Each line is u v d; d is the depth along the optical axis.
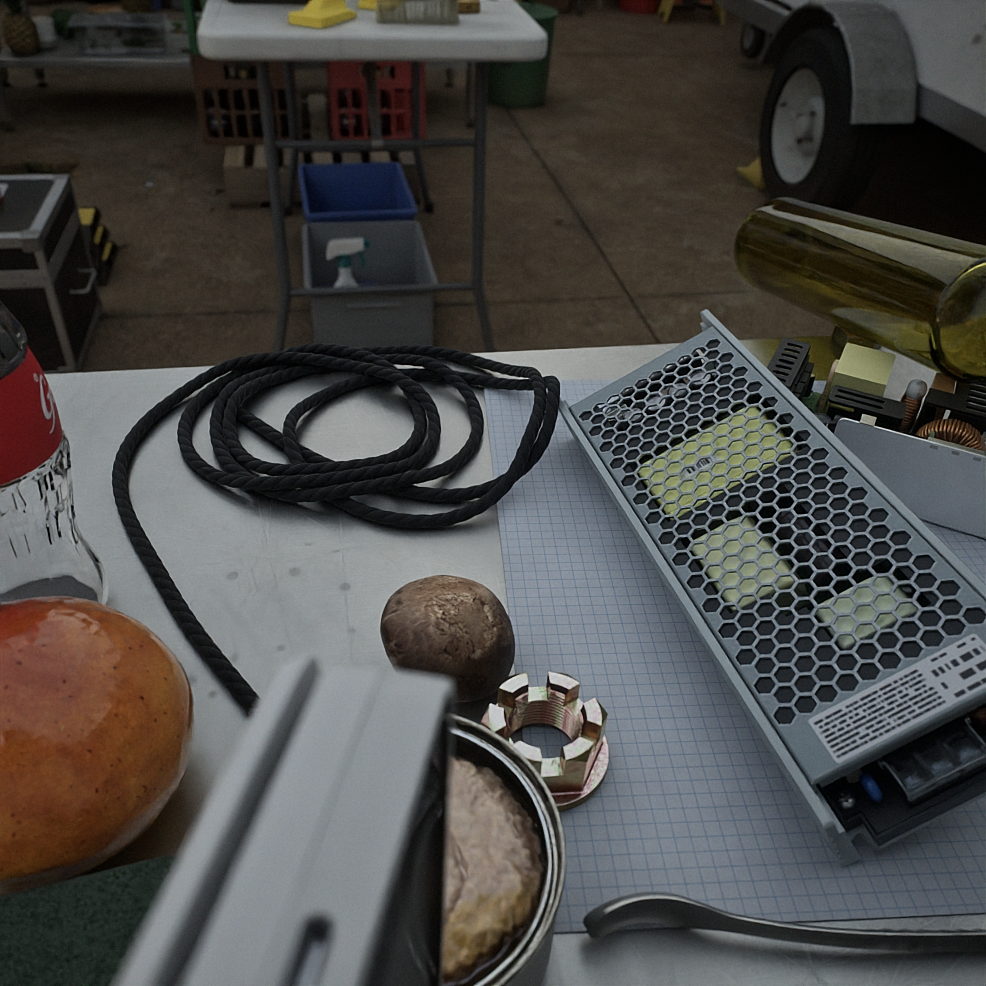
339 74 2.865
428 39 1.616
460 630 0.299
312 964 0.087
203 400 0.450
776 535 0.335
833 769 0.261
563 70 4.424
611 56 4.694
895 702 0.266
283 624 0.341
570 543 0.383
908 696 0.265
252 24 1.613
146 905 0.222
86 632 0.252
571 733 0.300
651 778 0.294
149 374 0.475
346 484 0.389
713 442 0.363
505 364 0.479
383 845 0.094
